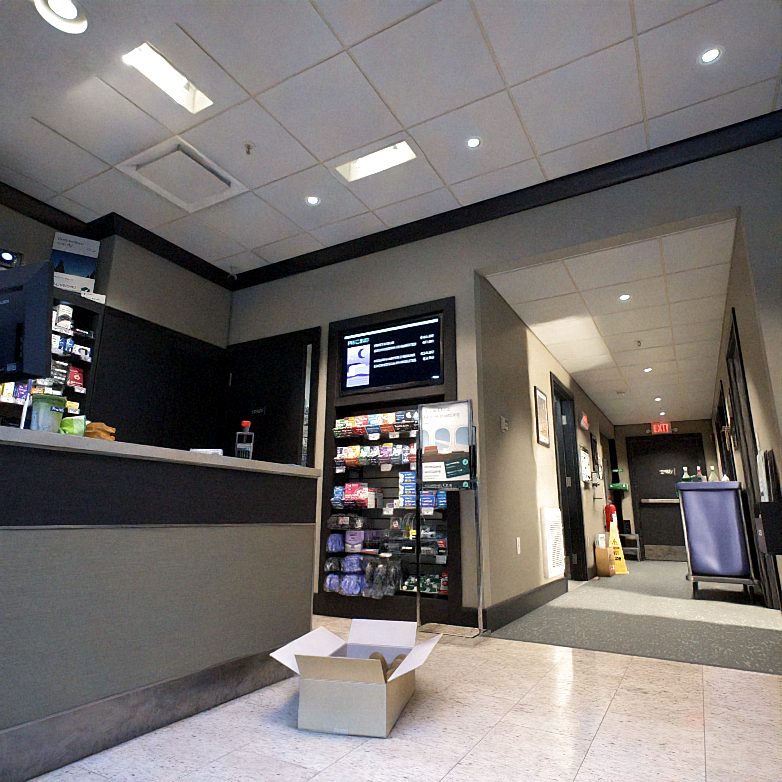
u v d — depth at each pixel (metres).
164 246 4.325
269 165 3.388
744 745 1.668
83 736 1.539
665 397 7.774
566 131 3.075
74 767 1.481
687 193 3.151
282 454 4.167
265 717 1.837
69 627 1.493
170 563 1.792
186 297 4.527
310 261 4.517
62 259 3.917
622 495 9.764
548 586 4.489
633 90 2.787
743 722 1.857
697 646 2.963
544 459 4.973
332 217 3.960
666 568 7.870
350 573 3.674
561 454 6.429
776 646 3.008
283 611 2.241
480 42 2.512
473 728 1.755
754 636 3.258
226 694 1.992
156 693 1.748
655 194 3.242
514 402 4.301
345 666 1.696
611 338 5.282
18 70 2.361
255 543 2.142
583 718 1.858
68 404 3.602
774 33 2.475
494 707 1.952
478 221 3.811
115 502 1.647
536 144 3.181
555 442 5.418
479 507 3.362
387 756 1.544
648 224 3.223
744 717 1.904
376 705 1.689
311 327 4.415
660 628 3.439
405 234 4.072
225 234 4.214
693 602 4.579
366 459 3.823
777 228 2.882
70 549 1.517
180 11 2.074
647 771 1.480
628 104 2.879
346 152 3.267
